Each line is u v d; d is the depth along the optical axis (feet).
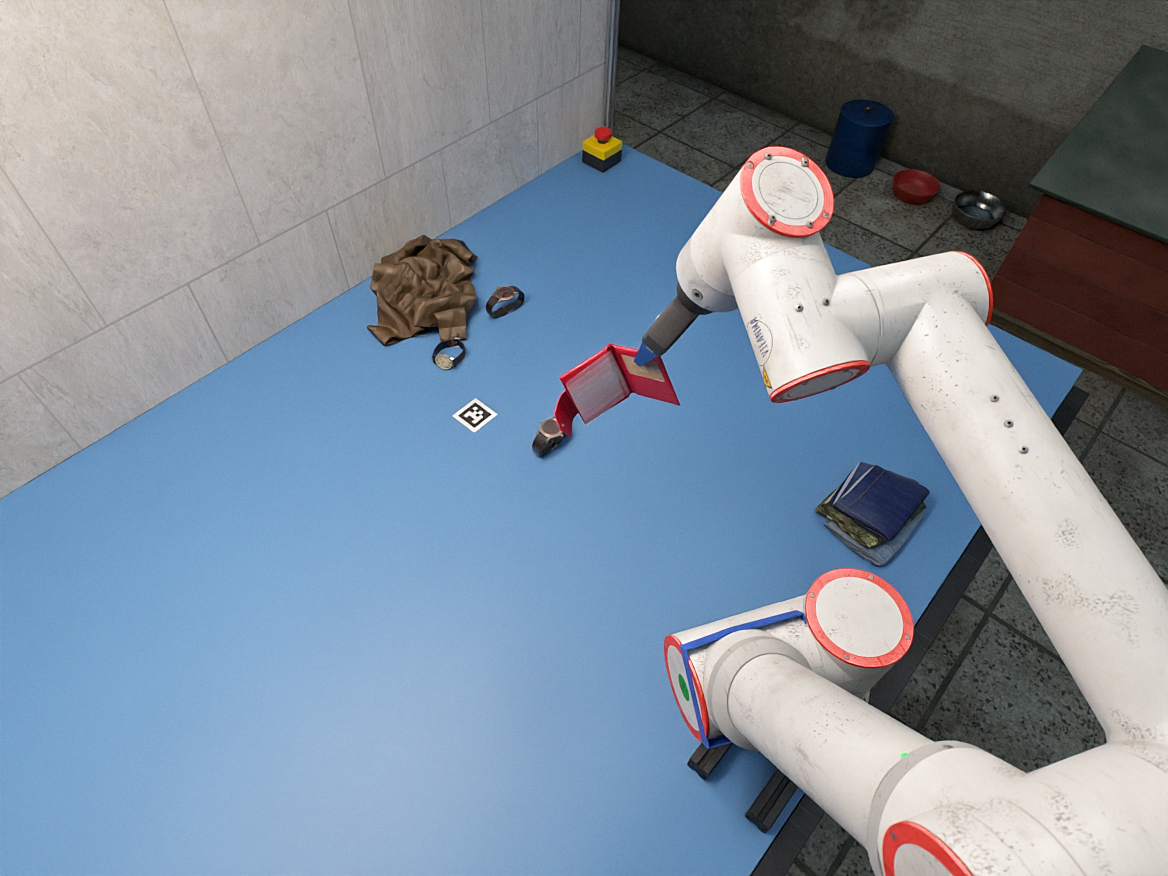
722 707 2.402
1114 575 1.541
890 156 10.103
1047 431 1.701
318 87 3.937
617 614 3.512
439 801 3.004
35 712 3.196
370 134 4.348
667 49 11.527
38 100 3.035
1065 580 1.582
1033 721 5.526
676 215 5.441
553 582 3.610
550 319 4.745
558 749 3.134
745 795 3.034
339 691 3.271
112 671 3.311
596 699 3.265
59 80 3.052
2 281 3.303
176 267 3.890
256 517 3.811
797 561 3.700
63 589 3.550
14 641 3.389
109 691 3.256
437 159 4.849
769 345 1.875
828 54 9.863
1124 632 1.503
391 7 4.001
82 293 3.597
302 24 3.686
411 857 2.880
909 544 3.769
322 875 2.839
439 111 4.642
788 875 4.887
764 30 10.273
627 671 3.344
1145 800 1.299
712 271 2.089
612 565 3.671
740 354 4.578
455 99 4.686
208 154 3.689
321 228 4.453
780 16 10.004
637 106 10.913
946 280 1.896
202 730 3.161
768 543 3.761
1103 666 1.522
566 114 5.574
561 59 5.210
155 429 4.153
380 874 2.844
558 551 3.715
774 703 2.134
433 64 4.412
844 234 9.108
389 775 3.062
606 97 5.786
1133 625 1.500
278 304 4.522
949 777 1.474
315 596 3.547
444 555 3.692
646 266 5.081
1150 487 6.846
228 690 3.266
